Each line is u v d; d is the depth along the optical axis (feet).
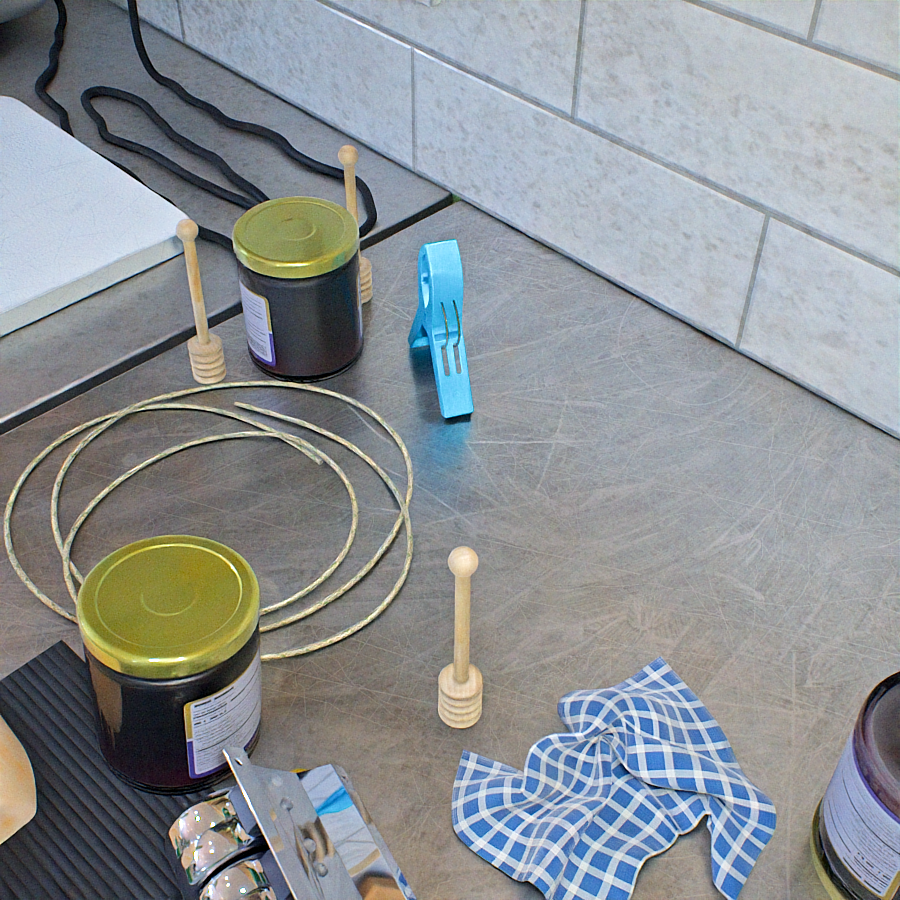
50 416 2.273
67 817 1.648
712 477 2.175
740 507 2.120
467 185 2.821
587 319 2.520
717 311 2.432
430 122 2.808
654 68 2.249
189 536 1.662
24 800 1.627
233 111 3.166
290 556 2.021
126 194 2.746
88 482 2.145
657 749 1.667
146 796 1.672
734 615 1.941
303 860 1.430
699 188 2.310
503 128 2.633
